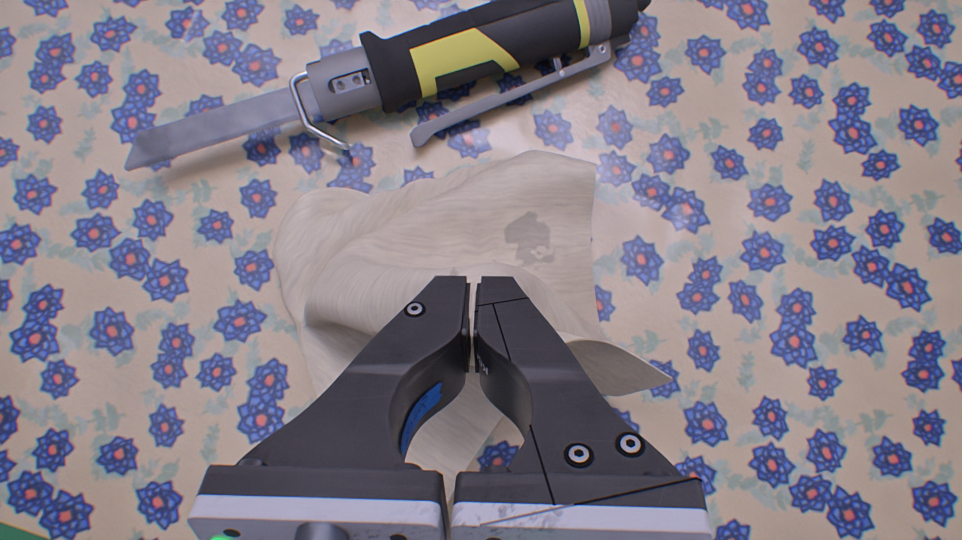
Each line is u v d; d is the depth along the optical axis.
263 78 0.306
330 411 0.142
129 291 0.291
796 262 0.299
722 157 0.306
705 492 0.284
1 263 0.291
